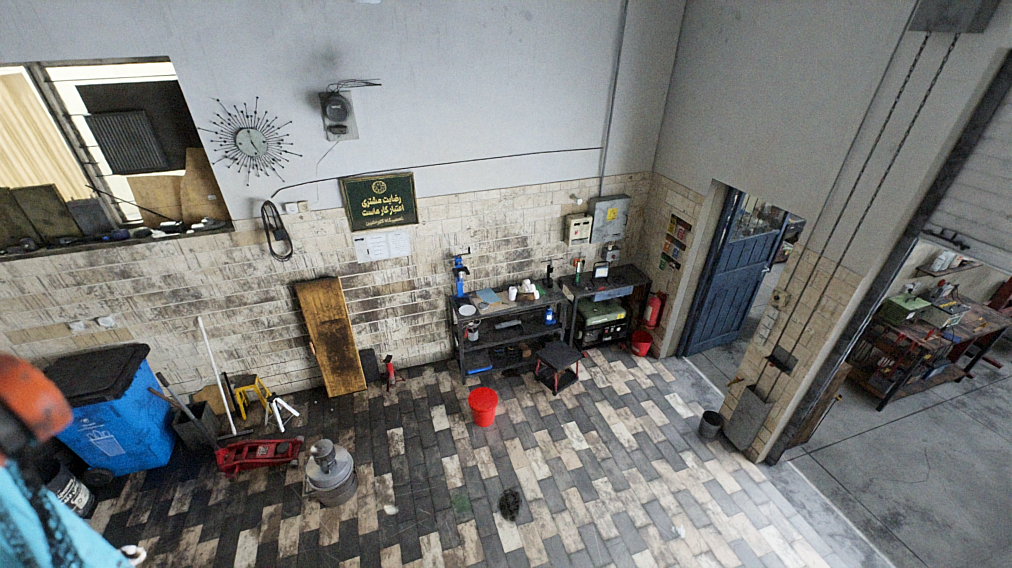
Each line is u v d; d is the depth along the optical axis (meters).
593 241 4.221
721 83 3.197
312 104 2.944
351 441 3.751
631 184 4.144
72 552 0.881
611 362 4.588
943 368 4.157
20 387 0.682
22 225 2.848
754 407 3.282
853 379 4.162
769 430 3.312
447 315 4.322
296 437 3.709
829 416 3.946
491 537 3.052
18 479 0.778
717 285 4.125
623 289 4.359
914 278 3.881
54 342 3.249
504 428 3.863
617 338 4.927
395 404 4.108
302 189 3.233
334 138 3.088
